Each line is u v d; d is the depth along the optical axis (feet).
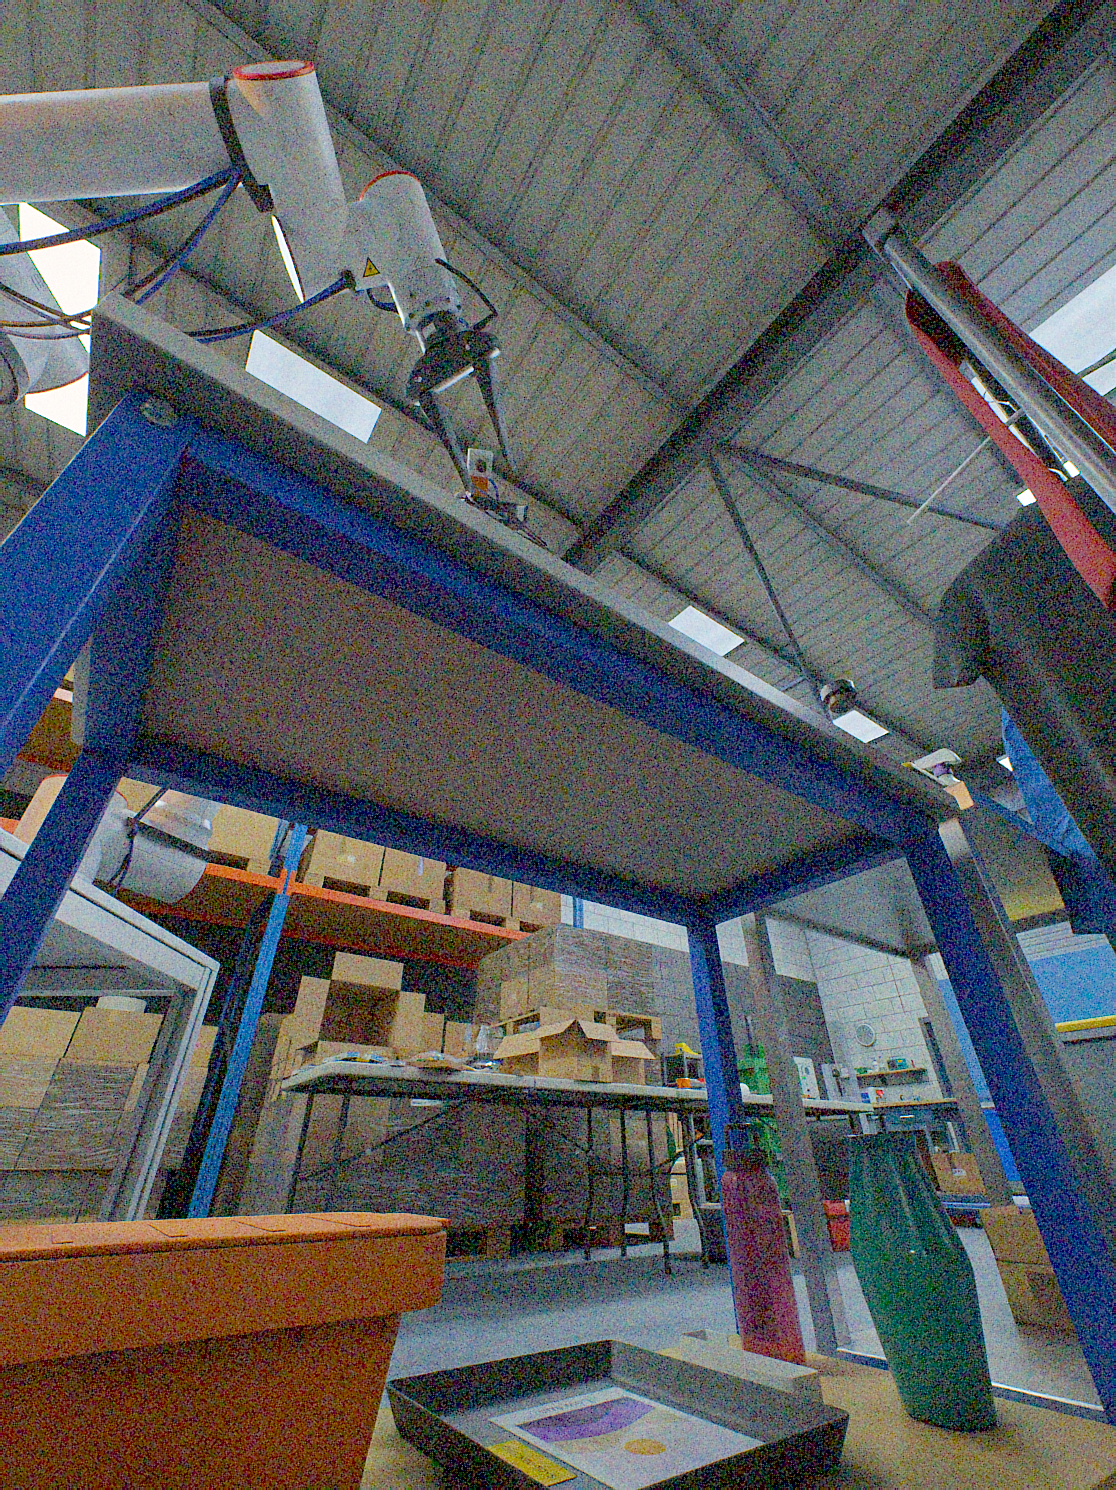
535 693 2.048
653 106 11.099
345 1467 1.204
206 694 2.045
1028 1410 1.813
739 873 3.324
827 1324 2.765
